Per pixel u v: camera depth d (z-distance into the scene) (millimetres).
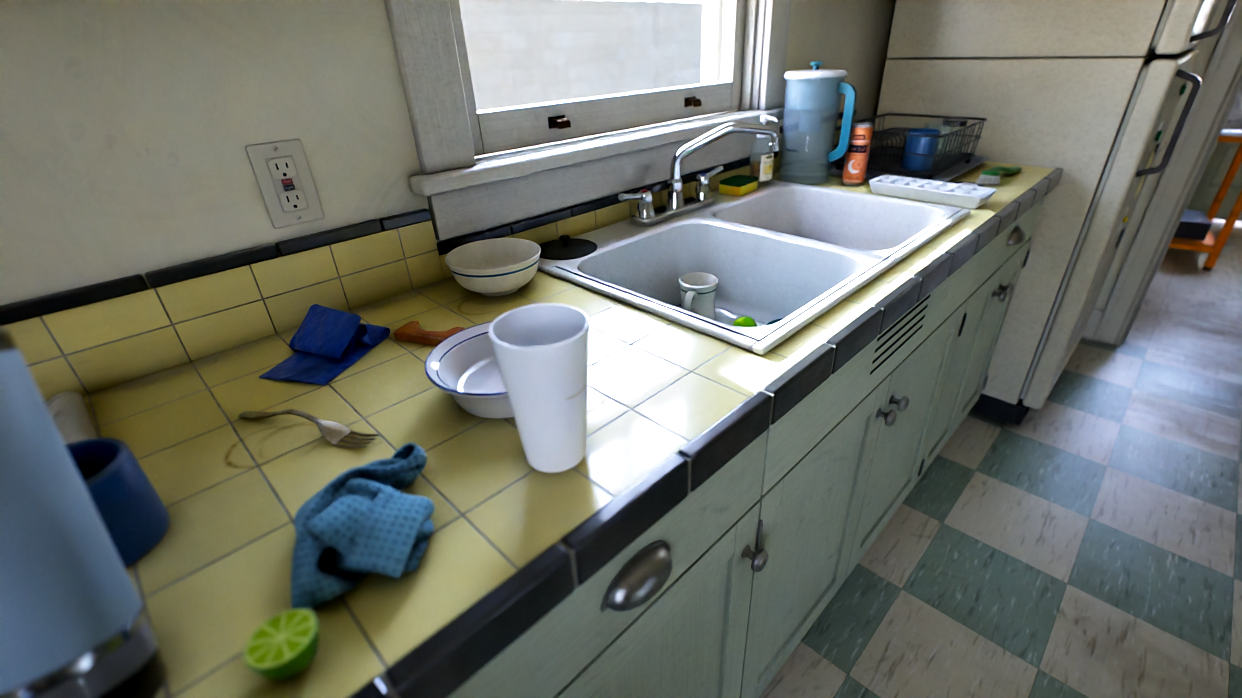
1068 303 1730
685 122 1362
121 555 445
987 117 1699
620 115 1251
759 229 1150
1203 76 1993
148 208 688
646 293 1183
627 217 1281
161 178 688
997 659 1270
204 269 734
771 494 797
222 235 751
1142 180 1860
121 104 642
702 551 688
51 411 634
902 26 1766
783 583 1009
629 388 663
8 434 307
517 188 1039
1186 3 1337
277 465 561
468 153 945
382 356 753
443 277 993
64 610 316
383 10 803
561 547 454
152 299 708
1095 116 1526
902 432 1313
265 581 438
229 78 704
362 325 761
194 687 367
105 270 678
